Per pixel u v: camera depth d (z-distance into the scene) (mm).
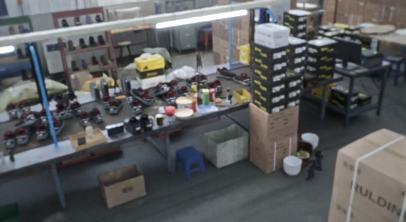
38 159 3321
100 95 4546
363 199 2018
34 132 3808
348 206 2124
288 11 5692
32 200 3989
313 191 3902
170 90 4690
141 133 3684
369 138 2183
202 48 9158
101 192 3977
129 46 8818
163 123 3855
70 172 4445
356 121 5284
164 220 3607
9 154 3416
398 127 5067
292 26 5626
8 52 7300
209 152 4475
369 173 1937
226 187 4035
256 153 4313
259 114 4049
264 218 3566
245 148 4461
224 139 4667
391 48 8320
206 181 4152
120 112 4155
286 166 4134
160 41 9157
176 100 4253
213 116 4048
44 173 4451
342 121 5304
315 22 11199
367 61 4899
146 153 4759
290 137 4204
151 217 3655
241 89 4385
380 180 1890
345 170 2072
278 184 4040
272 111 3906
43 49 7646
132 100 4122
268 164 4176
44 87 3399
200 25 9535
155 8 8634
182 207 3769
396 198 1838
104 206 3841
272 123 3984
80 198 3981
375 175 1908
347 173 2066
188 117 3880
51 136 3697
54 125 3668
